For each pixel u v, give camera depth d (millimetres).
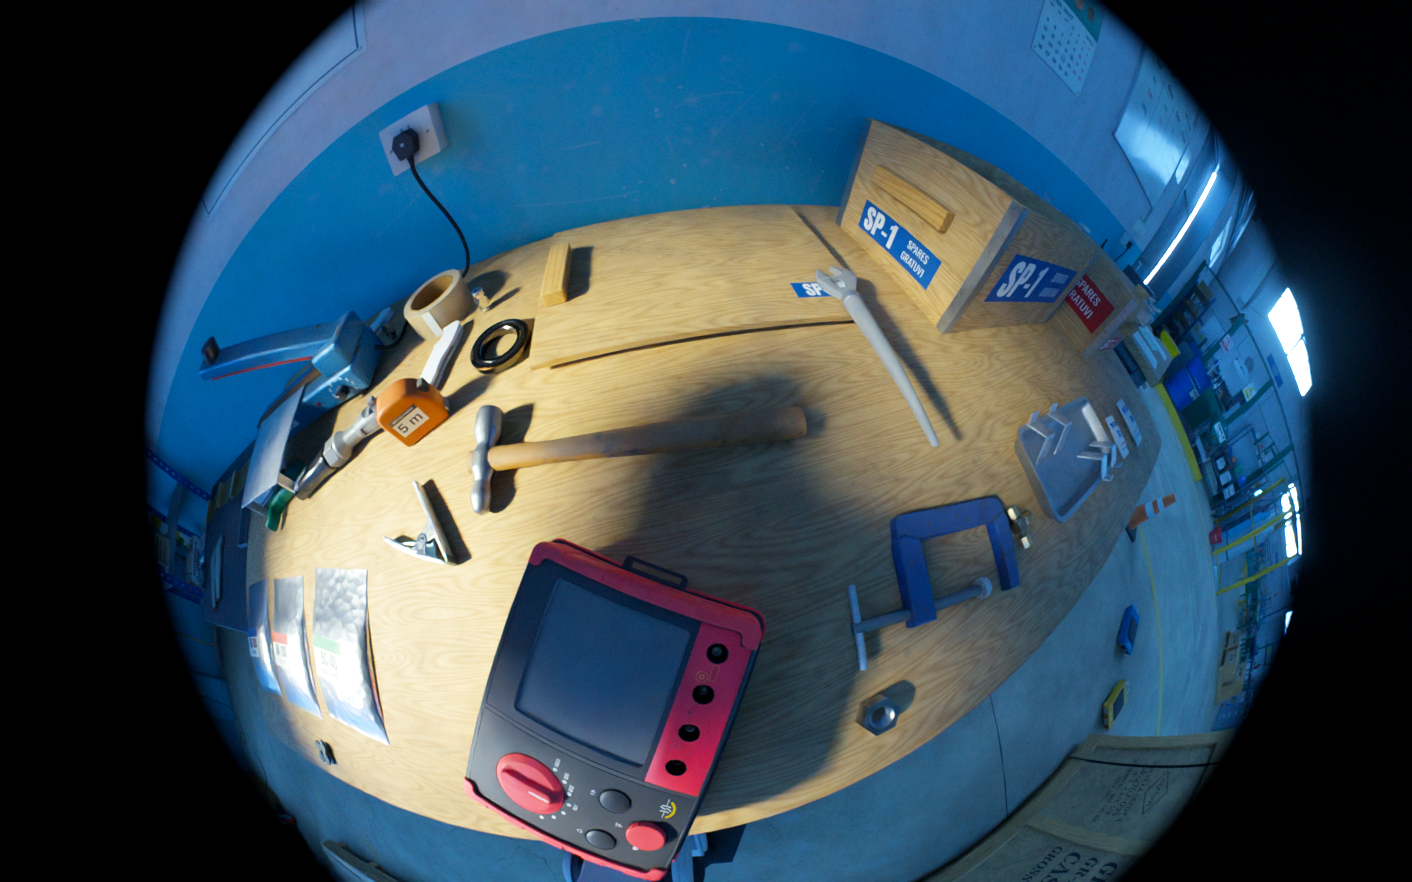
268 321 187
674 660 148
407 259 354
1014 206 208
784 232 439
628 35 196
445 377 316
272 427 189
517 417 298
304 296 237
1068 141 317
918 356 370
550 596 155
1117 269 325
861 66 281
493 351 335
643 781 113
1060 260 290
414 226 314
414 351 334
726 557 256
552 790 100
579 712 130
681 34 214
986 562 260
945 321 379
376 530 227
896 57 252
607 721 129
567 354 309
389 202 247
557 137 316
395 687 160
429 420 272
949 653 222
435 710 162
